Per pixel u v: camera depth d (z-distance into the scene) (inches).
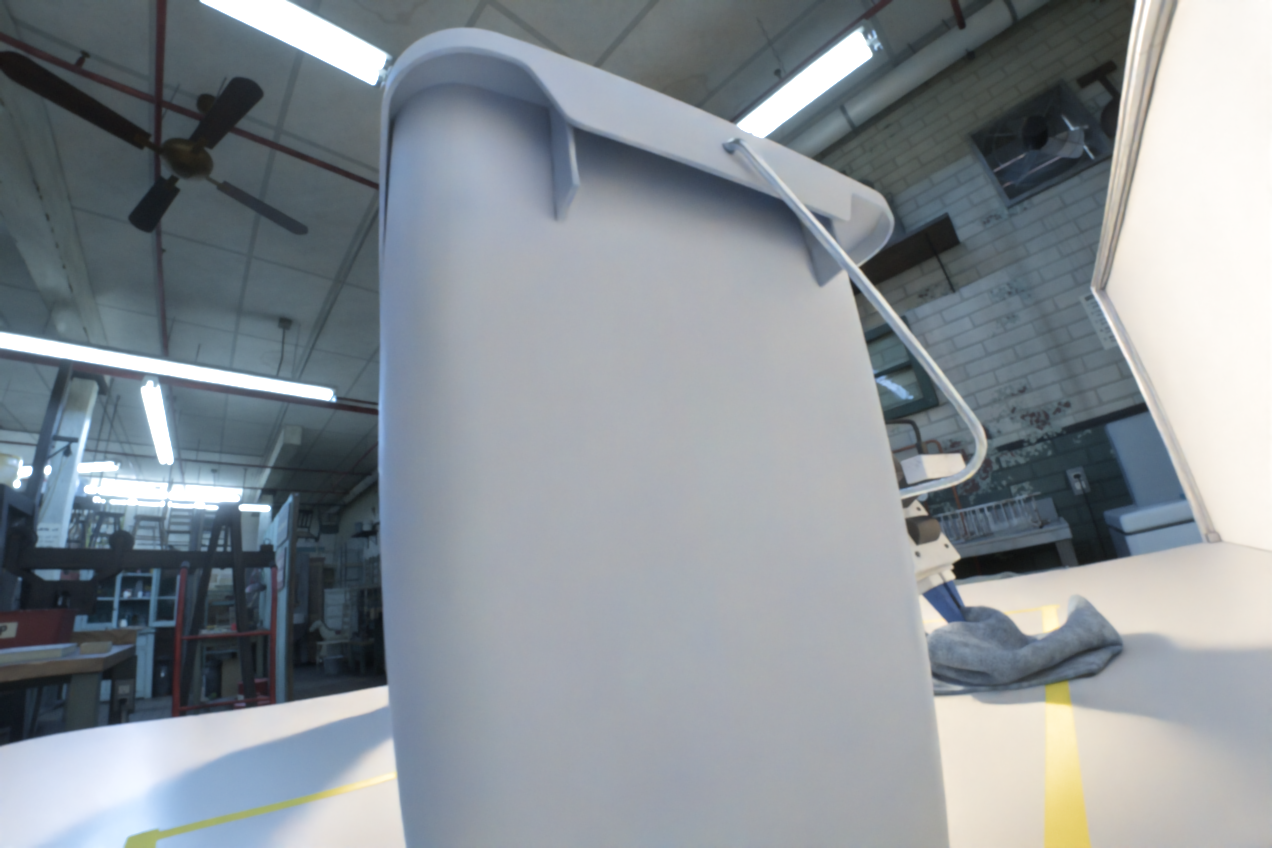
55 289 95.74
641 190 7.11
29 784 12.82
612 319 6.02
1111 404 63.24
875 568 6.86
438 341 4.94
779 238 8.46
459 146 5.81
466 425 4.72
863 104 90.18
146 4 58.10
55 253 86.01
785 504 6.39
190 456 249.01
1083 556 63.17
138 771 13.90
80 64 55.20
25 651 35.73
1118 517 46.91
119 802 11.34
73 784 12.63
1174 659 11.57
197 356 155.57
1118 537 51.27
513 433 4.91
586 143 6.89
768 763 5.01
